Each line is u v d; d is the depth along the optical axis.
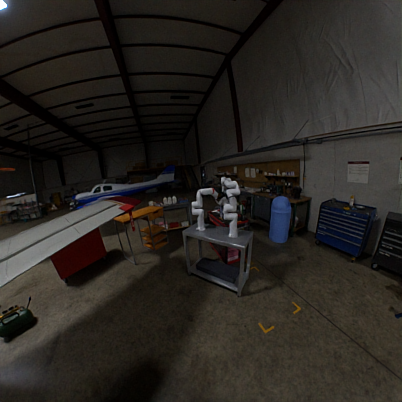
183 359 0.819
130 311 1.364
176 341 1.004
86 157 14.014
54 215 7.287
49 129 7.095
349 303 0.872
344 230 1.574
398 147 0.853
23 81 2.787
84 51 2.921
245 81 4.248
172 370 0.719
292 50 2.110
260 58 3.166
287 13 1.625
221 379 0.620
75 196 6.741
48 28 1.521
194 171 13.070
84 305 1.346
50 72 3.157
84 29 2.128
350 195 1.754
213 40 3.604
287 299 1.274
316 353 0.592
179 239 3.381
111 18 2.036
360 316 0.676
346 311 0.810
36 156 10.471
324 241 1.954
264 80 3.384
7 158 7.267
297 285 1.431
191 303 1.500
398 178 0.924
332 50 1.313
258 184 4.596
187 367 0.745
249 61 3.651
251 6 1.987
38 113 4.633
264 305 1.289
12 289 1.211
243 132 5.252
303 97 2.419
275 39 2.362
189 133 13.753
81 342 0.845
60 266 1.621
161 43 3.627
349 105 1.506
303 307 1.093
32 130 6.244
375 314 0.593
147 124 10.996
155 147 16.175
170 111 9.553
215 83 6.325
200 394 0.521
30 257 0.571
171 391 0.546
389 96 0.815
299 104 2.595
